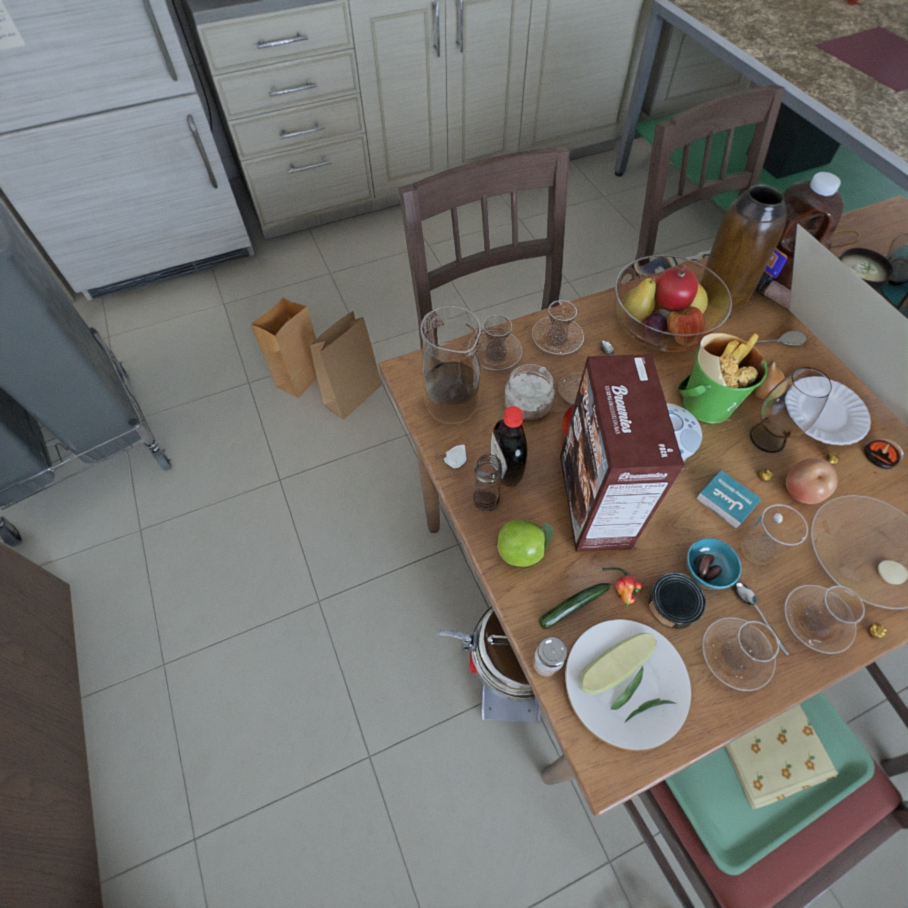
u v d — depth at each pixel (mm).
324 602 1727
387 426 2064
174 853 1396
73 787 1399
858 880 1378
